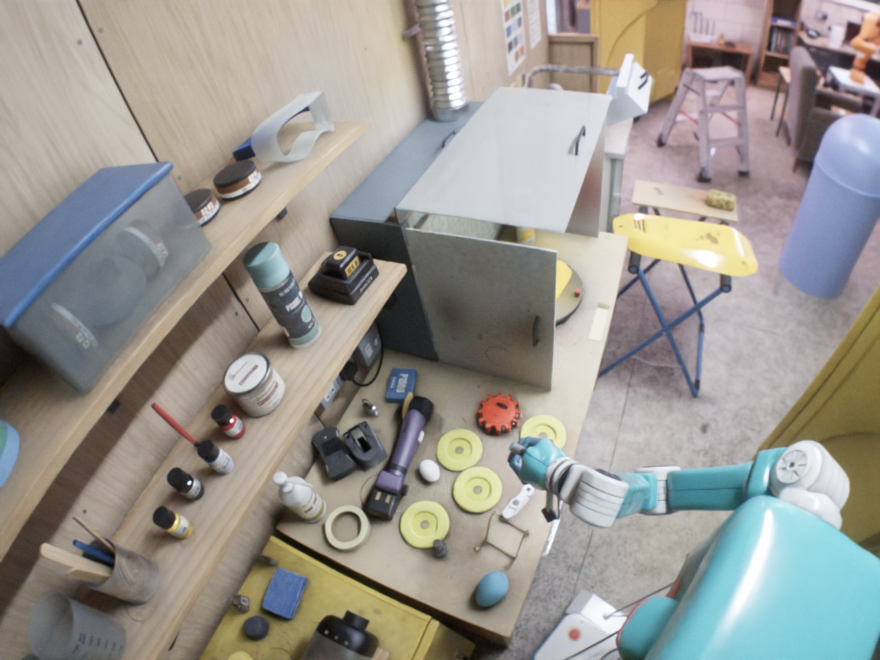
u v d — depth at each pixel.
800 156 2.871
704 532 1.594
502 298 0.972
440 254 0.953
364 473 1.096
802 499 0.464
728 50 3.978
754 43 4.020
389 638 0.828
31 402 0.414
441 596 0.872
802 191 2.862
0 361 0.443
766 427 1.812
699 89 2.753
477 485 1.024
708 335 2.213
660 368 2.147
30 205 0.444
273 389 0.737
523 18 1.892
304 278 0.976
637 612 0.539
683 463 1.808
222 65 0.654
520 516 0.959
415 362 1.298
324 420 1.173
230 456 0.706
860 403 1.024
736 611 0.383
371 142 1.093
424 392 1.225
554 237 1.551
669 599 0.526
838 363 1.129
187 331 0.730
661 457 1.851
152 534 0.627
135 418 0.658
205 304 0.755
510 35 1.782
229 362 0.835
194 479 0.651
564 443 1.047
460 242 0.902
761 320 2.200
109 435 0.615
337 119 0.957
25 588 0.481
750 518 0.453
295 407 0.752
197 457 0.715
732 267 1.453
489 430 1.098
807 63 2.426
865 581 0.352
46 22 0.385
